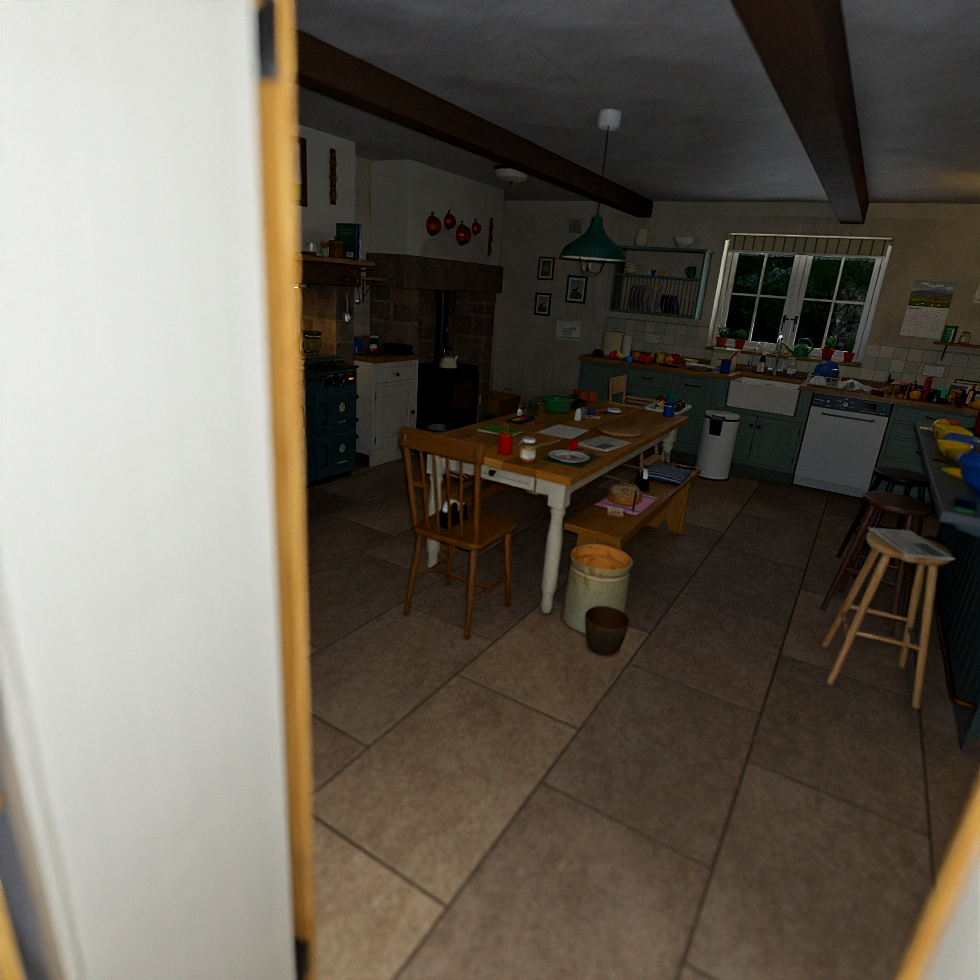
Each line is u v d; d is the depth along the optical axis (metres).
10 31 0.544
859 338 5.699
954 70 2.313
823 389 5.213
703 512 4.709
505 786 1.994
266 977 1.183
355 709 2.291
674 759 2.167
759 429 5.586
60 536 0.680
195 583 0.844
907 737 2.370
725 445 5.455
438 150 4.539
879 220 5.240
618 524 3.070
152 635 0.806
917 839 1.909
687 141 3.703
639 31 2.206
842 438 5.252
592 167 4.716
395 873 1.676
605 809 1.934
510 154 3.866
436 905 1.595
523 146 3.969
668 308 6.240
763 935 1.582
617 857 1.772
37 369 0.624
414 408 5.483
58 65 0.580
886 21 1.969
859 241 5.386
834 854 1.834
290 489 0.961
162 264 0.706
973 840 0.565
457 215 5.632
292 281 0.868
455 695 2.414
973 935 0.487
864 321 5.647
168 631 0.825
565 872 1.714
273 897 1.146
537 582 3.389
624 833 1.854
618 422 3.988
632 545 3.987
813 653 2.902
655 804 1.968
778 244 5.718
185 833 0.930
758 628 3.087
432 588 3.232
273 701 1.027
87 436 0.680
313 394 4.340
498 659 2.666
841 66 2.162
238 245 0.782
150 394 0.730
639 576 3.557
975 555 2.847
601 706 2.415
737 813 1.957
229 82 0.723
